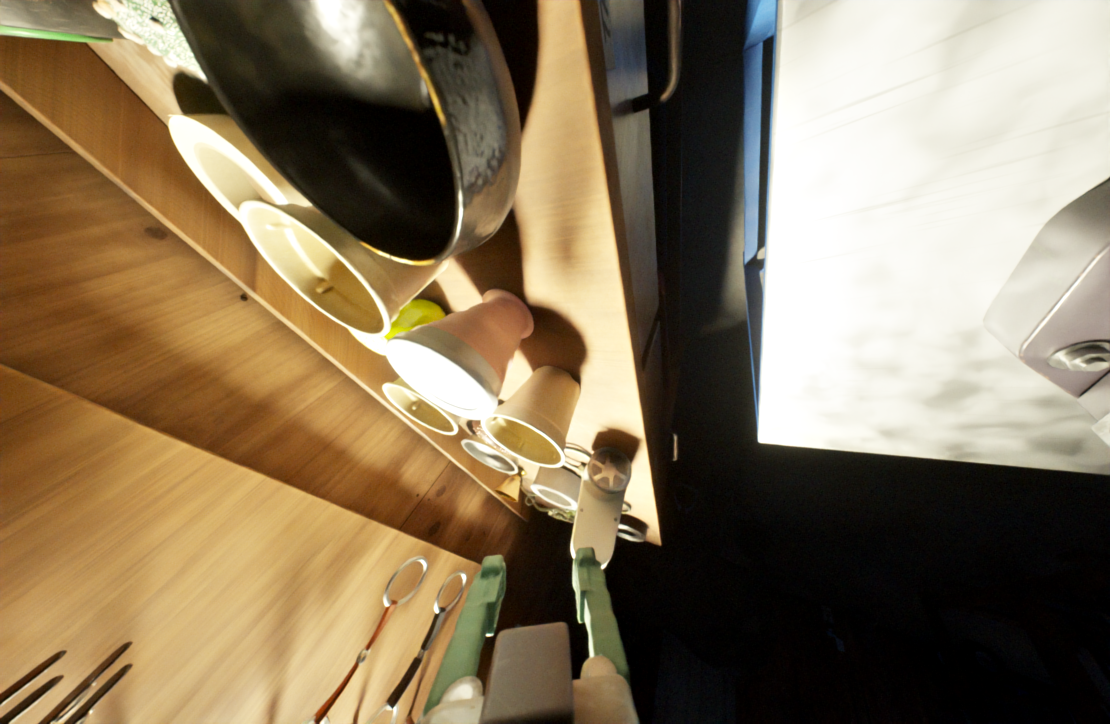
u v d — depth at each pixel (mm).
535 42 121
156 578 255
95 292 228
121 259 237
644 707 3237
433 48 78
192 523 271
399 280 185
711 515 1399
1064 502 1176
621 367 258
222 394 293
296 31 118
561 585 1159
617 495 356
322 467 378
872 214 205
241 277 281
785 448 1558
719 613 1165
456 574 539
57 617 216
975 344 242
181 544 266
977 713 1761
